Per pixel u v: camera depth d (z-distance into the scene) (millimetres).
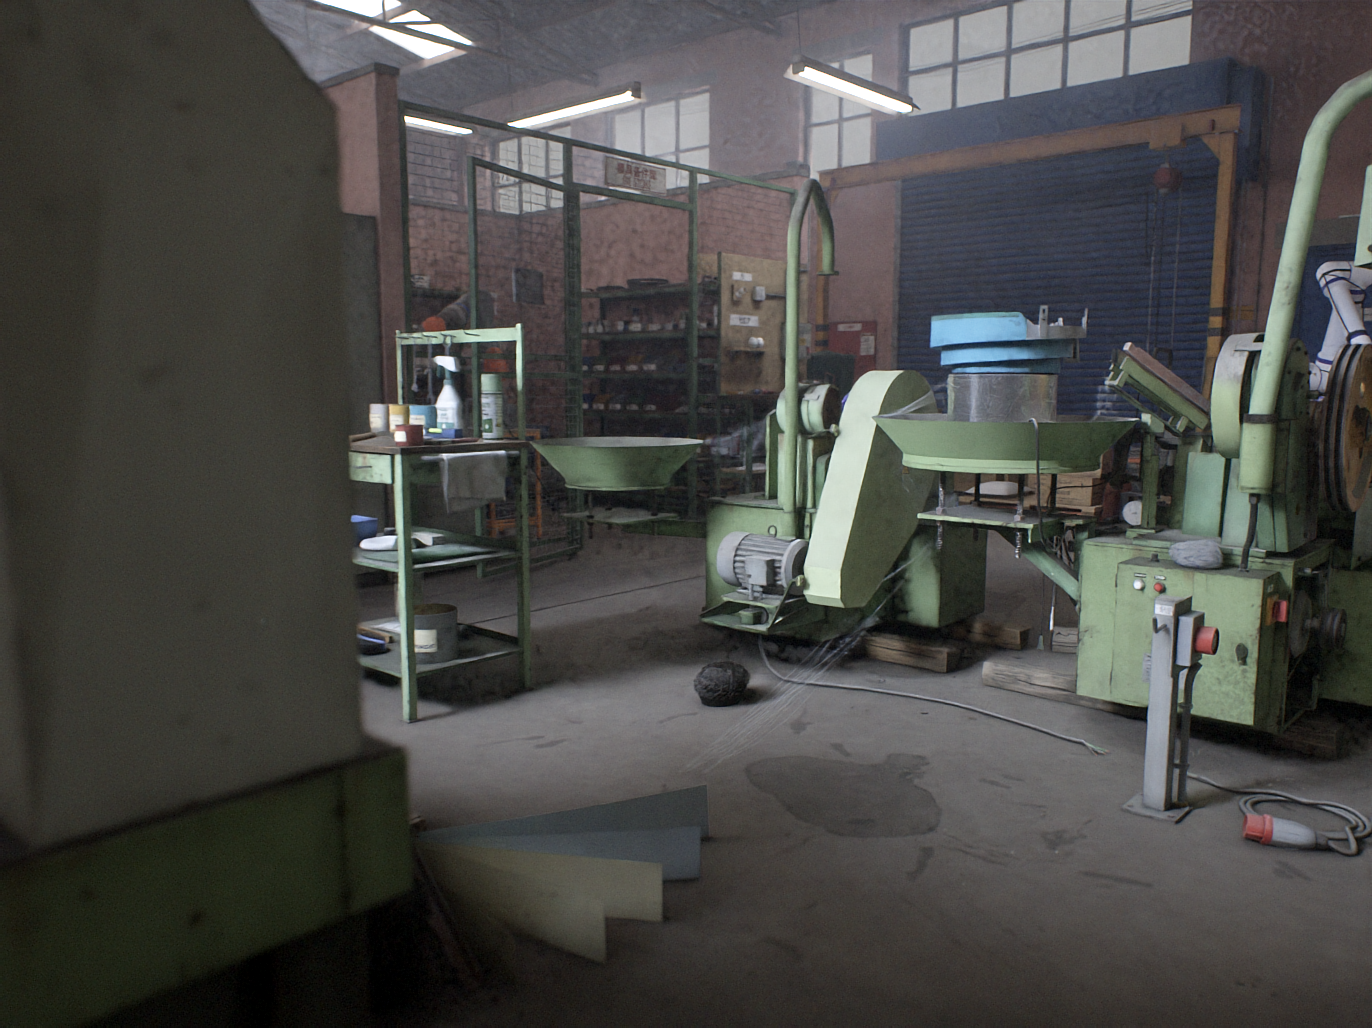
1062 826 2352
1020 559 5885
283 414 734
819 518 3396
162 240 664
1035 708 3202
